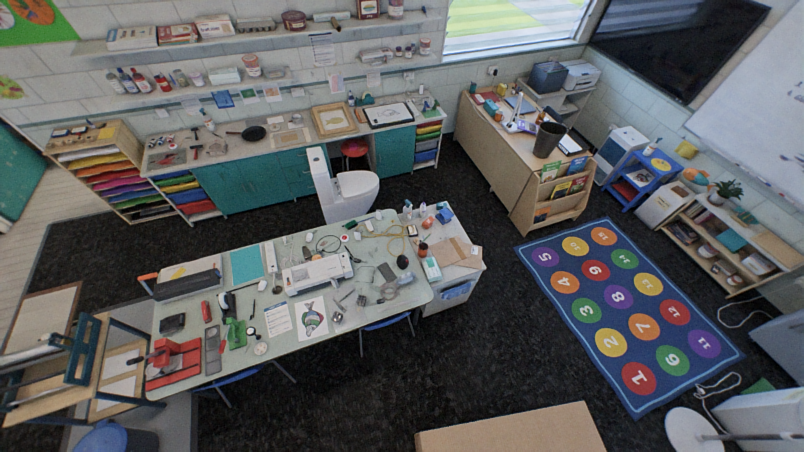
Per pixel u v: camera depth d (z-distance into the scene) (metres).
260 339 1.880
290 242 2.298
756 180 2.655
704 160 3.027
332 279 2.024
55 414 2.158
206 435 2.127
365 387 2.352
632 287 2.976
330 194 2.800
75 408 2.182
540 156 2.944
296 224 3.244
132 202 2.947
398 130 3.145
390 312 2.021
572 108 4.115
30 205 3.229
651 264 3.141
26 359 1.552
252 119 3.015
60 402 1.619
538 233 3.325
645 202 3.405
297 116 3.036
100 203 3.288
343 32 2.722
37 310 1.725
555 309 2.808
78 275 2.787
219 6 2.277
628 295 2.922
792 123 2.412
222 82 2.524
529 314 2.767
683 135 3.137
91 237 3.031
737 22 2.504
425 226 2.452
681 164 3.225
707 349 2.645
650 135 3.435
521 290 2.906
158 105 2.637
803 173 2.429
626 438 2.233
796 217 2.540
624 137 3.348
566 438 1.774
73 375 1.591
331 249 2.291
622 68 3.523
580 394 2.393
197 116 2.823
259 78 2.619
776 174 2.573
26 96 2.273
